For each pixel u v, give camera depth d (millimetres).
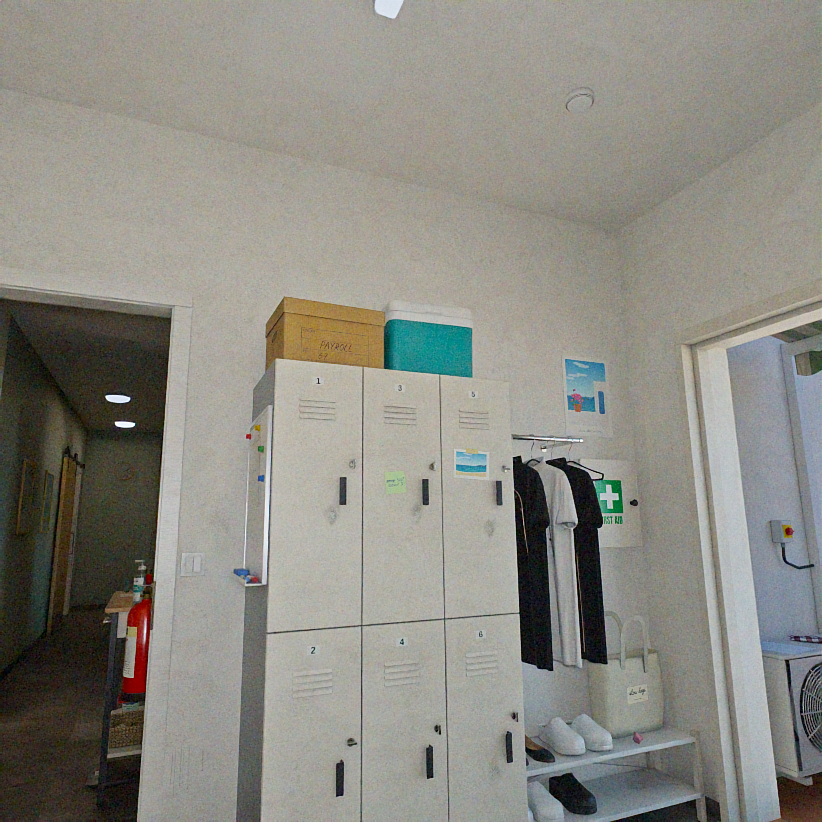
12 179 2163
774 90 2261
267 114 2361
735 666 2532
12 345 4613
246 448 2323
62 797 2802
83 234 2226
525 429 2863
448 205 2919
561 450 2925
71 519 8115
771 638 3085
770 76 2189
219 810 2066
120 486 9821
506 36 1996
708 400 2757
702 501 2666
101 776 2720
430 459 2087
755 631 2668
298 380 1947
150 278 2294
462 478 2124
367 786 1805
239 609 2208
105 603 9438
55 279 2147
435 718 1927
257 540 1954
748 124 2453
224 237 2440
